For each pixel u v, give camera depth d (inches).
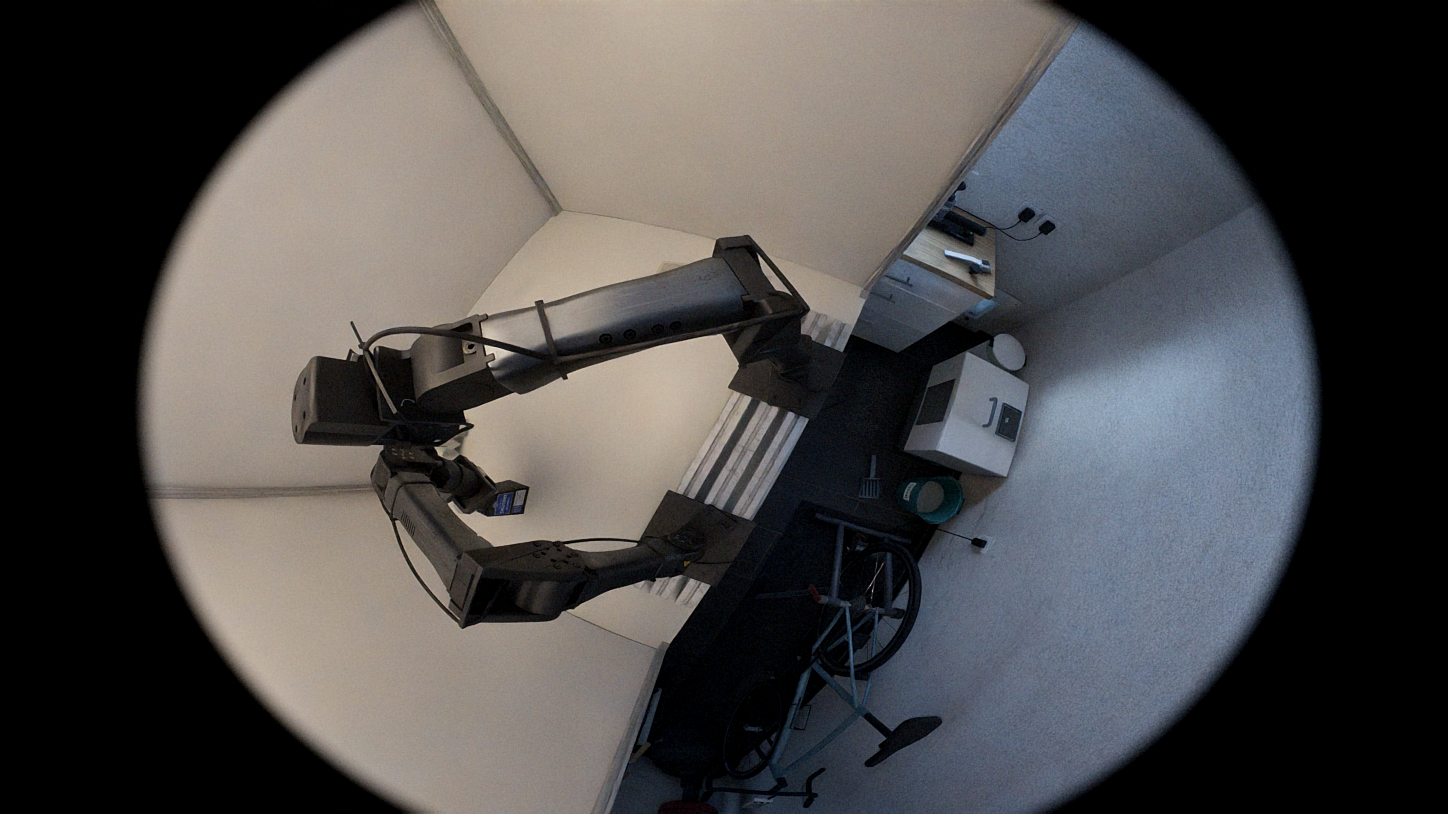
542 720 9.87
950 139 10.23
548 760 6.60
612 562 13.19
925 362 61.94
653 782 30.88
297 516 11.87
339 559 12.34
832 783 19.45
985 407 43.82
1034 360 45.90
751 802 14.54
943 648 31.63
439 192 16.99
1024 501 36.30
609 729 11.20
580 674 16.17
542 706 11.18
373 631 9.09
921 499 51.33
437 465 12.87
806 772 25.43
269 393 10.23
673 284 8.06
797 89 10.52
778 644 51.52
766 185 20.41
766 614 52.98
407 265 19.08
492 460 26.76
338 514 16.44
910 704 26.82
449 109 10.75
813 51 7.36
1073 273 32.04
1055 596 21.76
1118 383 25.82
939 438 43.66
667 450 26.96
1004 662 20.89
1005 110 6.32
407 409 6.34
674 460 26.81
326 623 6.64
